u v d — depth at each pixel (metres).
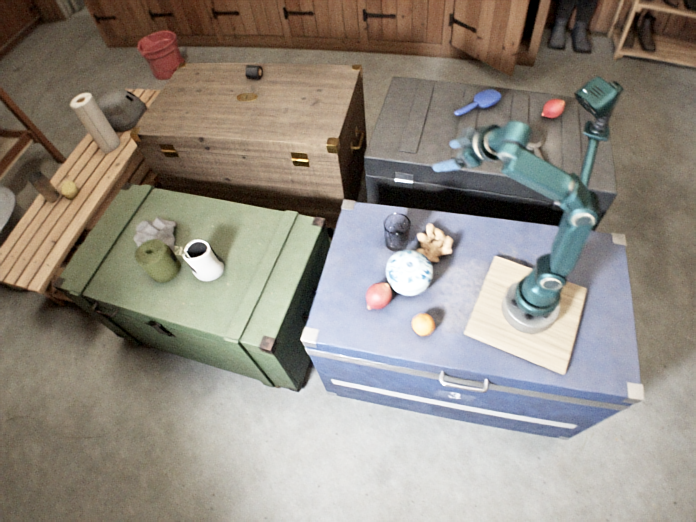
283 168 1.732
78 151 2.022
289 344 1.446
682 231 1.969
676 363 1.629
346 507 1.479
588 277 1.204
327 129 1.619
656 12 2.700
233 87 1.835
